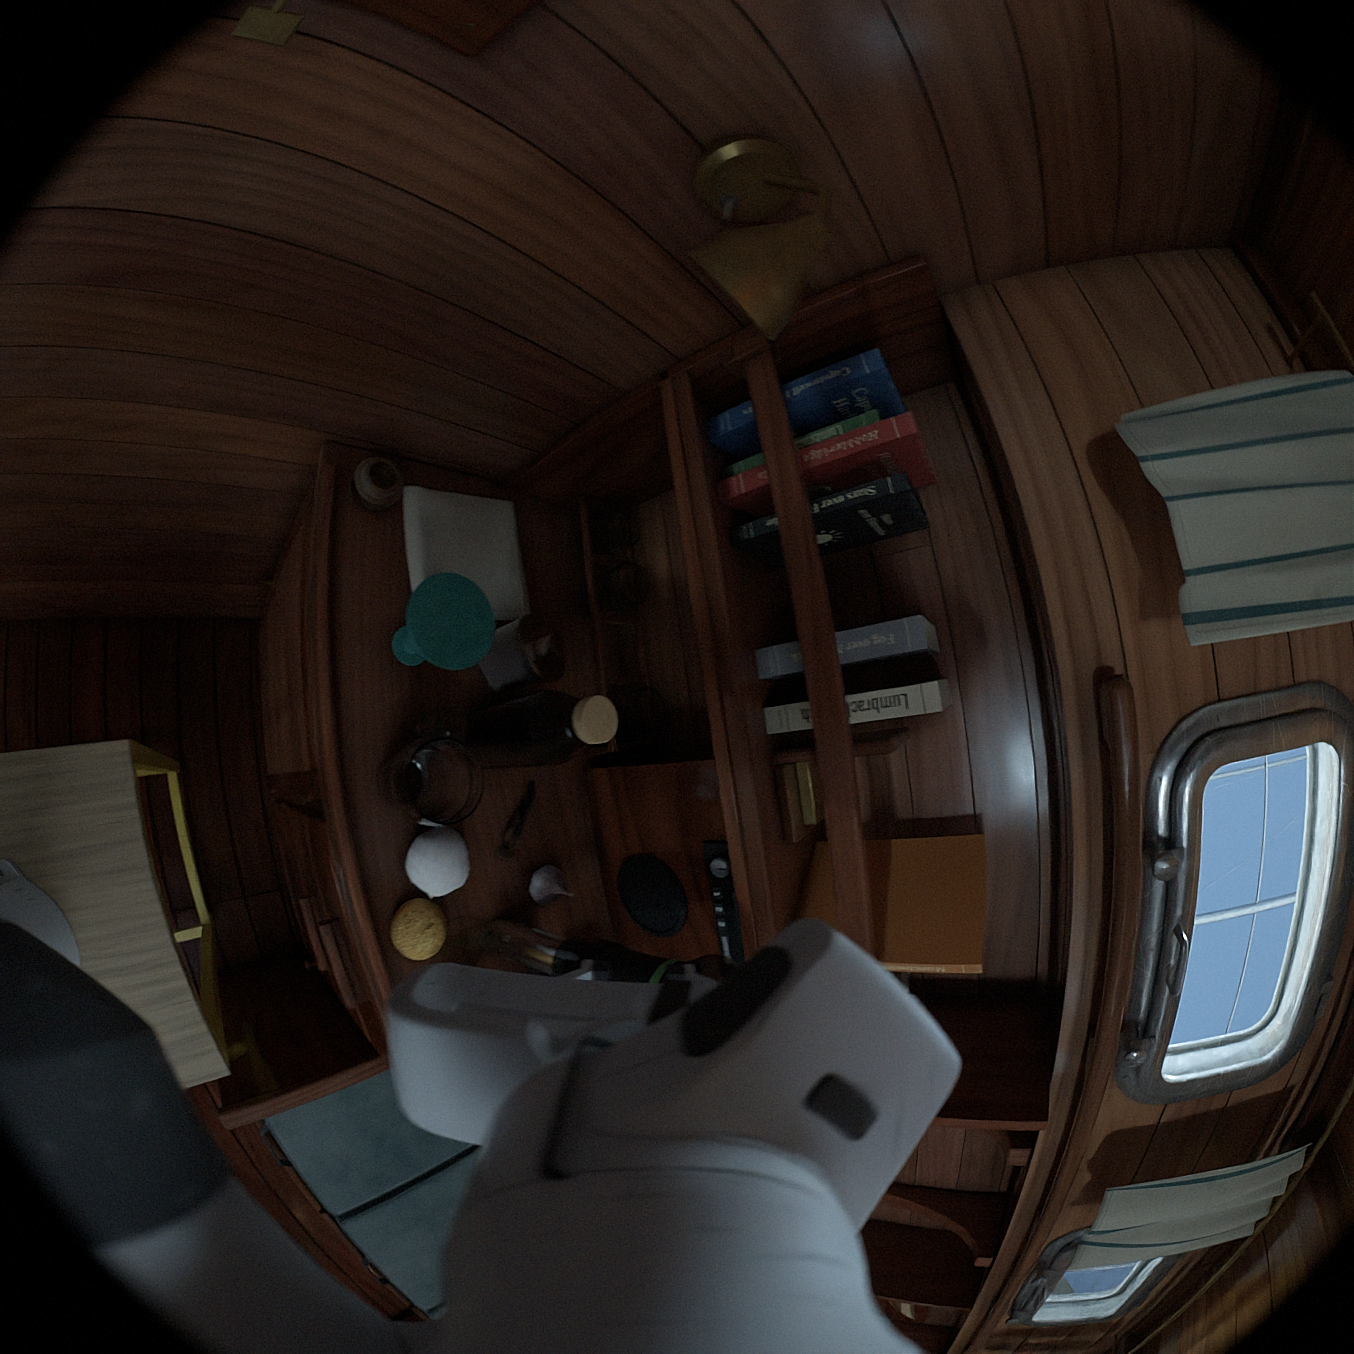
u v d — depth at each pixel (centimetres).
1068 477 35.1
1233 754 26.0
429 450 55.4
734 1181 5.6
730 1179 5.6
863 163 23.2
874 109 17.6
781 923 51.7
